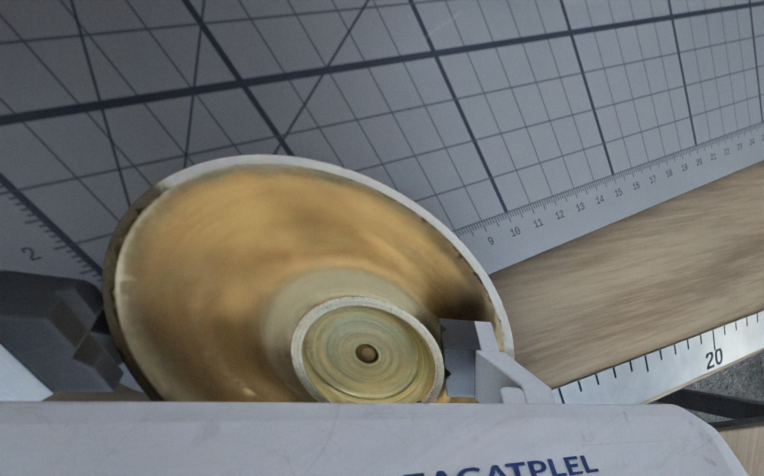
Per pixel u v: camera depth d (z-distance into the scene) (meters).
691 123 0.163
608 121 0.142
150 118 0.083
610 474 0.081
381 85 0.103
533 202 0.134
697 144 0.167
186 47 0.083
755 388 1.679
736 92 0.172
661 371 0.194
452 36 0.109
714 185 0.182
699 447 0.096
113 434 0.052
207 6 0.083
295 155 0.097
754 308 0.225
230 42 0.087
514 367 0.104
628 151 0.150
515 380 0.100
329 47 0.096
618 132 0.145
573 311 0.158
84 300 0.075
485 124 0.119
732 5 0.158
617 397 0.182
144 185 0.085
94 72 0.078
